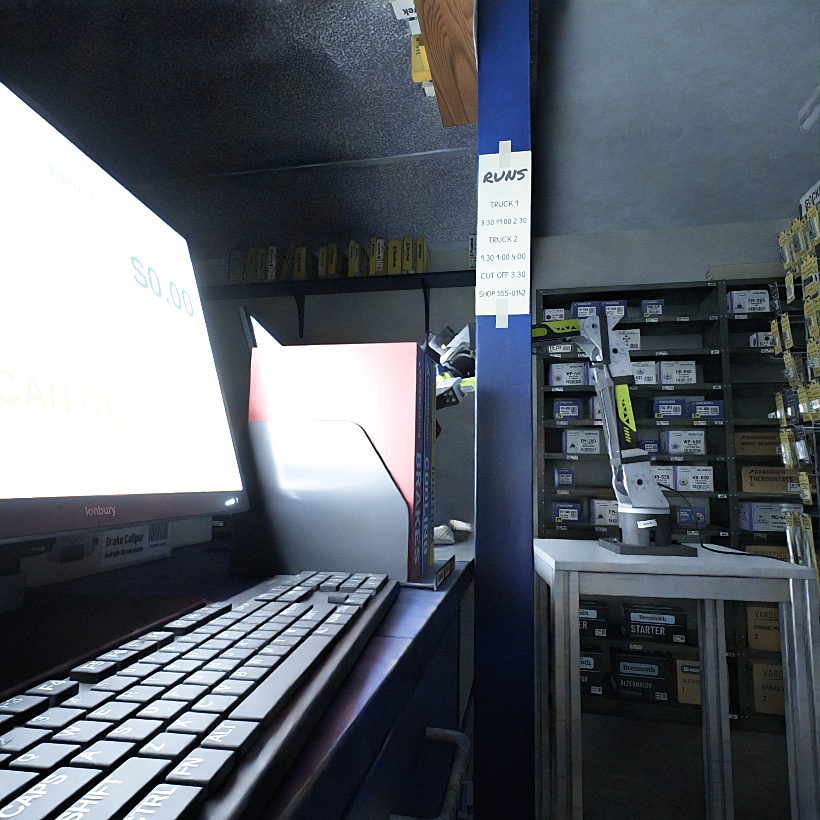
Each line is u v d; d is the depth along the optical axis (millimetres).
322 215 3309
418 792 434
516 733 795
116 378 429
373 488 625
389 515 617
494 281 887
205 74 2243
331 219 3344
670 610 2730
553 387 2927
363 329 3586
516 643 811
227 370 3762
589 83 2247
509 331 873
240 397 3715
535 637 1192
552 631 917
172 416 499
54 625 375
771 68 2145
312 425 650
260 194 3142
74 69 2231
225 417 616
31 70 2241
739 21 1932
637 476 1050
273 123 2544
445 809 353
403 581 604
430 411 744
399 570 606
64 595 468
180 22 1988
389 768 344
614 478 1106
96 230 463
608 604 3059
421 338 3494
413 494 621
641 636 2711
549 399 3270
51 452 338
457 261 3508
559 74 2201
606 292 3000
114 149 2775
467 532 1092
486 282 890
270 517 647
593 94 2309
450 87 1715
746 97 2308
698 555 1012
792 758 863
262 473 656
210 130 2605
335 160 2829
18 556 413
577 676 882
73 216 435
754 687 2571
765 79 2204
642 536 1028
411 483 623
